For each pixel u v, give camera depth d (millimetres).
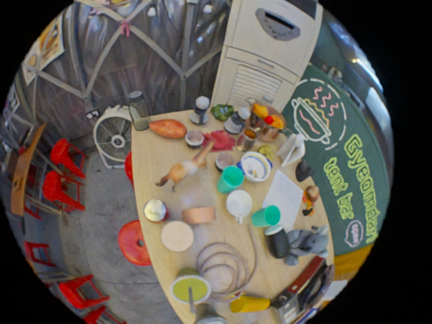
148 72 1967
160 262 299
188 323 135
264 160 491
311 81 710
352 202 412
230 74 729
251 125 628
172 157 524
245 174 440
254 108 579
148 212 292
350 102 350
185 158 529
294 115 1094
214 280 274
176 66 895
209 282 269
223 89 844
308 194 458
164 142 563
